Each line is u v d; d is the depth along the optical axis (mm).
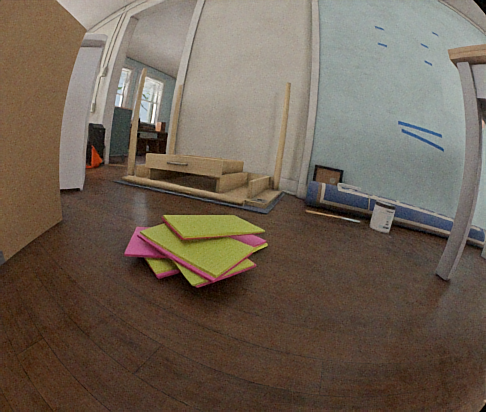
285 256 475
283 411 123
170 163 925
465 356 90
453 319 191
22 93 191
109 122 1950
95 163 1645
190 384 150
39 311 163
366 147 1053
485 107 195
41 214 356
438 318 212
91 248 368
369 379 144
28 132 257
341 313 279
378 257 500
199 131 1497
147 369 156
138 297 270
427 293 302
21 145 244
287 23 1050
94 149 1613
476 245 628
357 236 669
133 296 269
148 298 274
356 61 918
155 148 4786
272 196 1039
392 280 374
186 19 2091
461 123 680
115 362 150
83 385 102
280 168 1217
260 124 1332
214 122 1440
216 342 217
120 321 214
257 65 1229
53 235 370
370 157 1057
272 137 1326
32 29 110
